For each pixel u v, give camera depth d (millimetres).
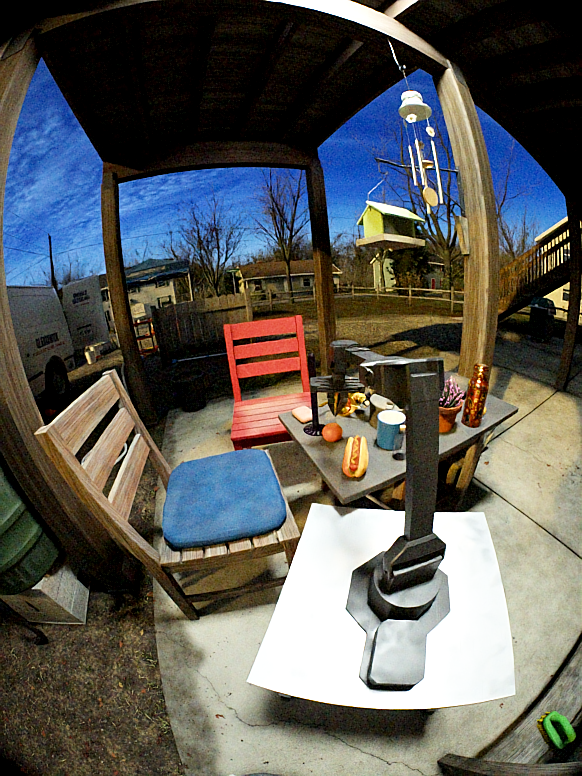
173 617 726
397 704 199
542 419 1698
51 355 2876
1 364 398
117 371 4662
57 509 572
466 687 188
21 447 471
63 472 392
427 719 314
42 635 412
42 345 2627
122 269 1712
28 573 455
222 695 459
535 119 611
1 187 231
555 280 4028
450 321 6956
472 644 259
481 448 915
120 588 776
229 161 1612
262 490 755
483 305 967
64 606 540
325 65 717
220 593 699
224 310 4640
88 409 544
